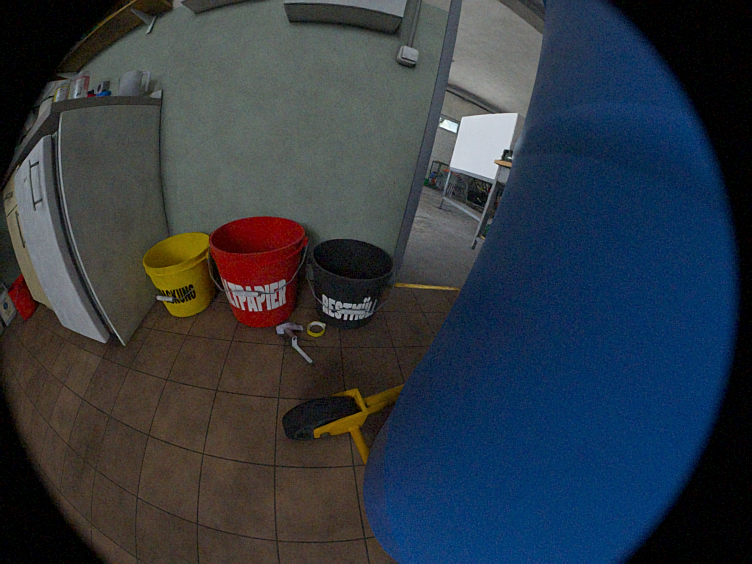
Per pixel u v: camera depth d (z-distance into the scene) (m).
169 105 0.411
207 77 0.403
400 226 0.942
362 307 0.745
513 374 0.072
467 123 2.349
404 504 0.125
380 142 0.711
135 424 0.292
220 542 0.166
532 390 0.059
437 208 3.322
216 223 0.786
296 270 0.726
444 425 0.114
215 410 0.447
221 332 0.669
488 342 0.098
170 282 0.554
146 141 0.409
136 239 0.514
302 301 0.899
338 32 0.404
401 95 0.597
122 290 0.456
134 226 0.489
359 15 0.320
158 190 0.591
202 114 0.496
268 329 0.737
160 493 0.189
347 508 0.328
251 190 0.741
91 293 0.309
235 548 0.169
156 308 0.650
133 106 0.252
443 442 0.108
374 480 0.231
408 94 0.596
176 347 0.555
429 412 0.142
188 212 0.720
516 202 0.099
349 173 0.773
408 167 0.784
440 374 0.149
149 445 0.274
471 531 0.054
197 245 0.763
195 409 0.424
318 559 0.203
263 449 0.407
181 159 0.576
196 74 0.374
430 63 0.509
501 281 0.101
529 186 0.084
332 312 0.761
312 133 0.655
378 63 0.507
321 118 0.625
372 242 0.971
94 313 0.321
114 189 0.333
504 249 0.105
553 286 0.060
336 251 0.893
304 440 0.457
